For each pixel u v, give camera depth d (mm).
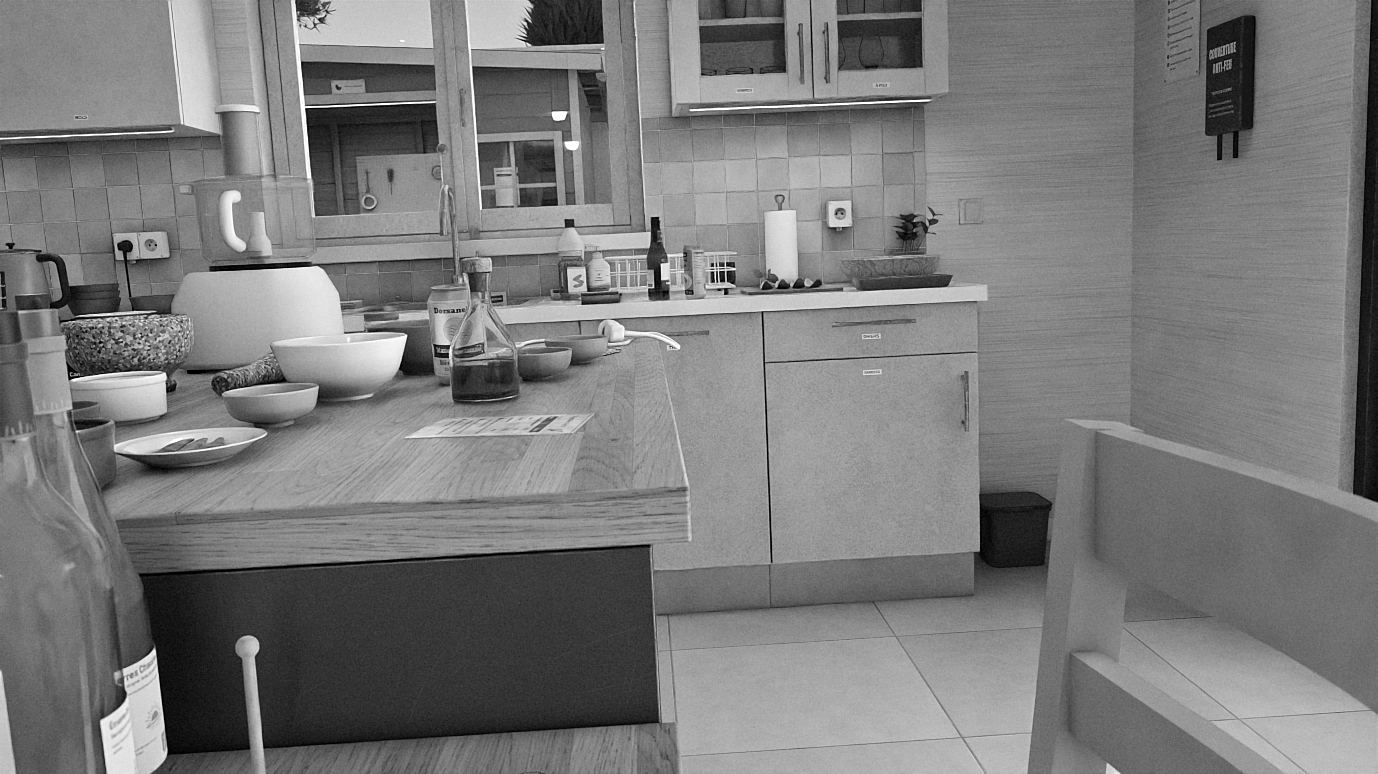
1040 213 3575
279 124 3528
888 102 3348
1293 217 2712
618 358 1519
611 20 3537
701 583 3150
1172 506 565
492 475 770
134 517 699
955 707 2455
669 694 2598
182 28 3125
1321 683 2492
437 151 3538
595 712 732
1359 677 437
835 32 3142
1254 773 498
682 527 718
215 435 927
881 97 3215
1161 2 3322
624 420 983
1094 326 3634
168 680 714
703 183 3497
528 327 2962
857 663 2732
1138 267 3567
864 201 3530
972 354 3033
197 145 3404
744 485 3051
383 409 1125
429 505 707
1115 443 612
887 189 3528
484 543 712
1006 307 3611
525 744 705
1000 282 3599
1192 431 3270
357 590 712
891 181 3526
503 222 3607
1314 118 2608
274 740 723
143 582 705
